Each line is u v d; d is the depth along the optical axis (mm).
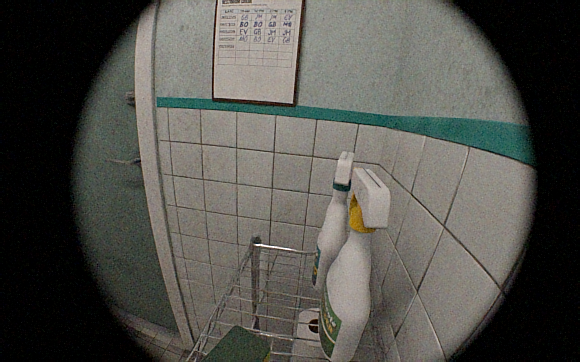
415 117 347
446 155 247
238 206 631
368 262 246
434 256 245
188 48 506
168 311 953
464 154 212
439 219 247
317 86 508
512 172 144
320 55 484
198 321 842
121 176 726
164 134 583
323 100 517
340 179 329
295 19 453
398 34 450
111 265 906
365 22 450
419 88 348
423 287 256
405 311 290
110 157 706
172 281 764
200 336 282
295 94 509
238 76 508
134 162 653
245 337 264
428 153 294
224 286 747
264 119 541
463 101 223
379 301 402
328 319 260
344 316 235
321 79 502
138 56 508
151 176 623
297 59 483
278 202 613
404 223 348
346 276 244
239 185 609
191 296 793
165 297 917
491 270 151
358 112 511
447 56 258
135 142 675
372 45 465
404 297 302
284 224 634
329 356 263
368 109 512
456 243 207
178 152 596
